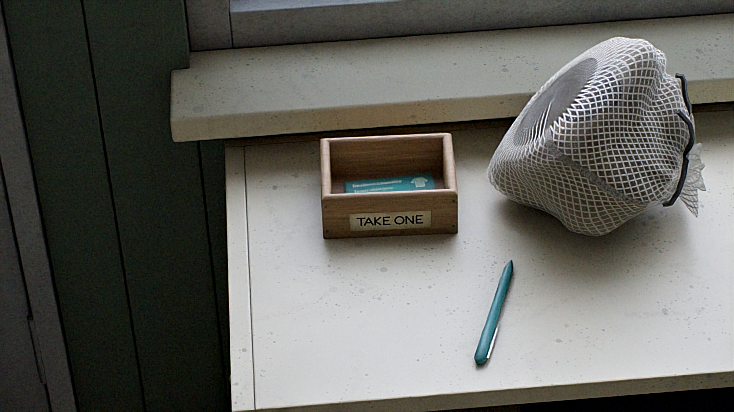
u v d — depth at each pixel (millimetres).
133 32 1747
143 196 1875
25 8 1720
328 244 1642
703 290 1571
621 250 1620
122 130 1820
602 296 1569
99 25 1739
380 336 1536
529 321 1545
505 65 1764
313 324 1552
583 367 1496
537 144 1565
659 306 1556
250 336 1543
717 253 1612
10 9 1719
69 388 2030
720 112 1792
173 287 1958
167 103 1803
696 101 1745
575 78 1701
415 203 1624
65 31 1740
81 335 1991
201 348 2019
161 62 1772
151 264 1935
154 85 1788
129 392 2053
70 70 1769
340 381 1492
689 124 1596
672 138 1600
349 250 1634
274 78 1759
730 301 1558
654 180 1577
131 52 1761
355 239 1646
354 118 1724
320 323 1553
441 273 1602
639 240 1631
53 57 1758
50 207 1874
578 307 1558
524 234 1644
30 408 2064
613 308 1556
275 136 1840
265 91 1741
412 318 1554
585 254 1617
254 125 1720
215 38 1800
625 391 1491
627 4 1815
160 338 2004
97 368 2025
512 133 1642
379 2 1790
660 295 1567
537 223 1656
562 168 1558
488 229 1652
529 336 1530
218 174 1865
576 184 1565
